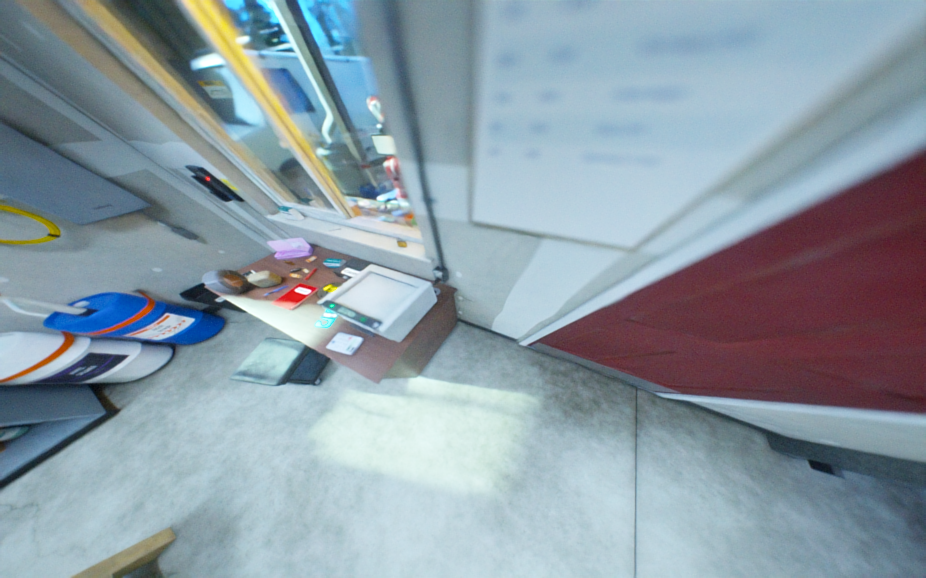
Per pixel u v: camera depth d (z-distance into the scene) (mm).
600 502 931
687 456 1029
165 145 956
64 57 661
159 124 799
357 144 2264
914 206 236
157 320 1358
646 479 977
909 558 790
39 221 1023
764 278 383
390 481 1013
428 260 841
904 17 153
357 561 845
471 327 1635
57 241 1113
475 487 984
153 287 1489
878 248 282
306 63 1681
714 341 606
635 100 243
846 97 195
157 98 750
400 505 953
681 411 1166
